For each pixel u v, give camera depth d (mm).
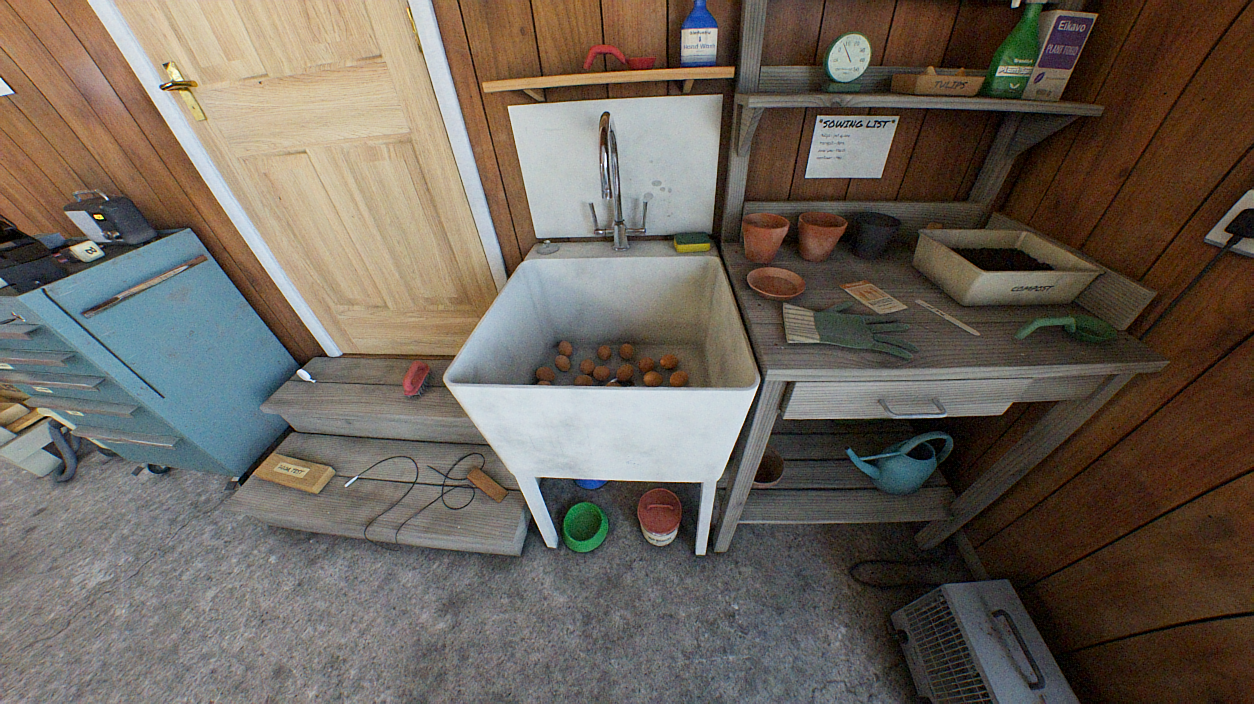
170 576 1023
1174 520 504
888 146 828
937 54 705
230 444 1188
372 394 1241
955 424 1056
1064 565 687
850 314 630
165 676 810
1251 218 401
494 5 717
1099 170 642
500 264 1101
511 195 977
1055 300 623
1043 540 744
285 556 1095
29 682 788
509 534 994
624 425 619
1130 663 538
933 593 744
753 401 652
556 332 1100
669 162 891
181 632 897
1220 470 453
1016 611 643
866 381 550
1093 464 650
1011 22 651
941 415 536
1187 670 468
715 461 688
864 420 1161
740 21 708
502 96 826
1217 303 465
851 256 842
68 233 1147
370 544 1133
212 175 970
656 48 749
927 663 735
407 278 1184
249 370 1267
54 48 775
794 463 1077
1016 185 844
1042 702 522
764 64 752
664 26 723
